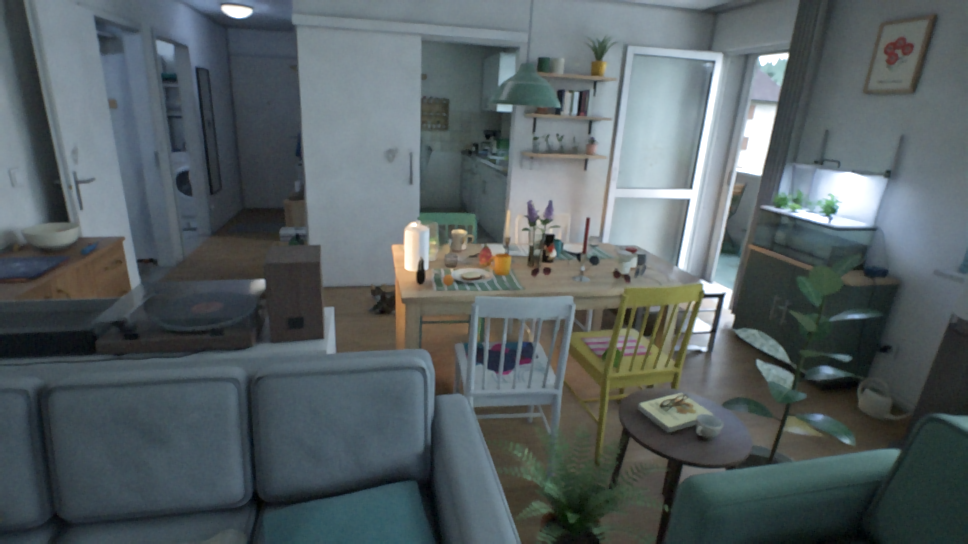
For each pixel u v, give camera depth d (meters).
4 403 1.188
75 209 2.716
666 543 1.405
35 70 2.668
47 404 1.222
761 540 1.314
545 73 3.888
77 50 2.846
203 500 1.304
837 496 1.333
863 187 2.988
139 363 1.468
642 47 3.990
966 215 2.459
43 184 2.725
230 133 6.559
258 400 1.323
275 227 6.140
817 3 3.038
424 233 2.389
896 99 2.780
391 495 1.285
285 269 1.532
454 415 1.556
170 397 1.255
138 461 1.255
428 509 1.423
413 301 2.110
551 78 4.106
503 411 2.612
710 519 1.258
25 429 1.214
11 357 1.435
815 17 3.063
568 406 2.684
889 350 2.847
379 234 4.175
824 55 3.220
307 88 3.700
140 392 1.250
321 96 3.737
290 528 1.181
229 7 4.862
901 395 2.792
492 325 3.652
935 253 2.604
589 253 2.887
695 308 2.086
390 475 1.412
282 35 6.545
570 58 4.085
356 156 3.932
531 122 4.192
